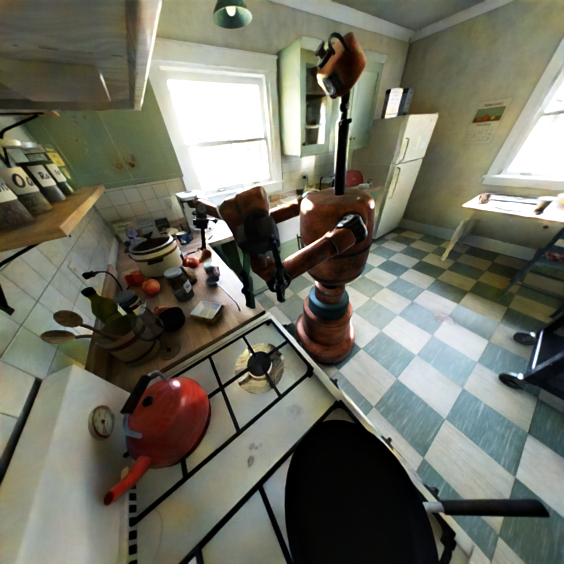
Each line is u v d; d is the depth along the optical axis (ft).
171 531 1.238
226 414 1.753
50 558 0.849
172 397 1.432
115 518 1.193
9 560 0.767
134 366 2.096
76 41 0.469
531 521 2.715
